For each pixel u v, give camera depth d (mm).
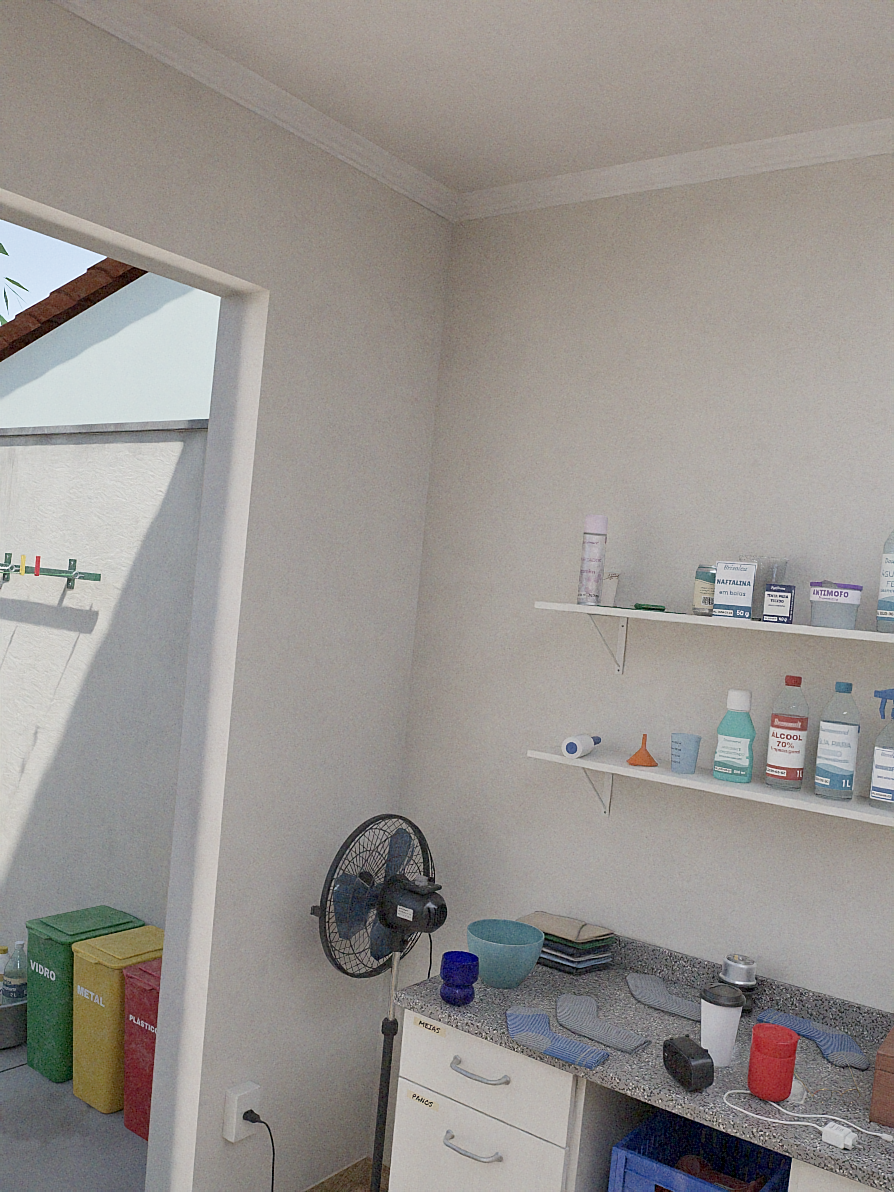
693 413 2634
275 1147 2813
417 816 3090
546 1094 2130
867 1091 2018
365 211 2819
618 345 2771
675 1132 2313
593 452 2800
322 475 2767
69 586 4189
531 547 2902
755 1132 1839
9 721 4411
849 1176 1737
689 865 2580
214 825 2589
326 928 2915
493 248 3029
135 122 2220
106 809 3981
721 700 2553
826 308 2444
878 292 2374
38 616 4318
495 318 3013
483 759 2961
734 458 2564
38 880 4231
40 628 4305
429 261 3053
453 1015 2242
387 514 2990
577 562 2813
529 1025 2188
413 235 2987
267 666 2661
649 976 2547
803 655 2439
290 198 2597
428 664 3094
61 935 3539
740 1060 2123
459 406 3074
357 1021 3055
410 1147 2329
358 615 2924
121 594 3988
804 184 2488
